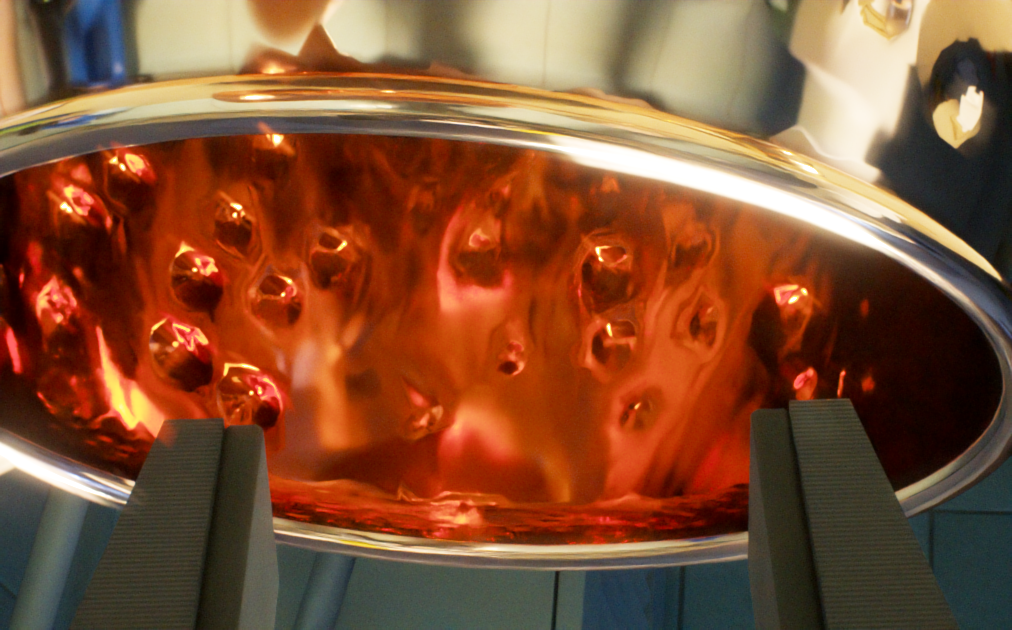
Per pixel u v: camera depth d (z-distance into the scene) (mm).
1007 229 179
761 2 161
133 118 157
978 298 170
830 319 229
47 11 165
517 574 1730
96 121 158
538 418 237
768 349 232
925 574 123
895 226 162
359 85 154
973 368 204
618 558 227
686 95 159
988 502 2165
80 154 160
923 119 168
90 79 162
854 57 165
